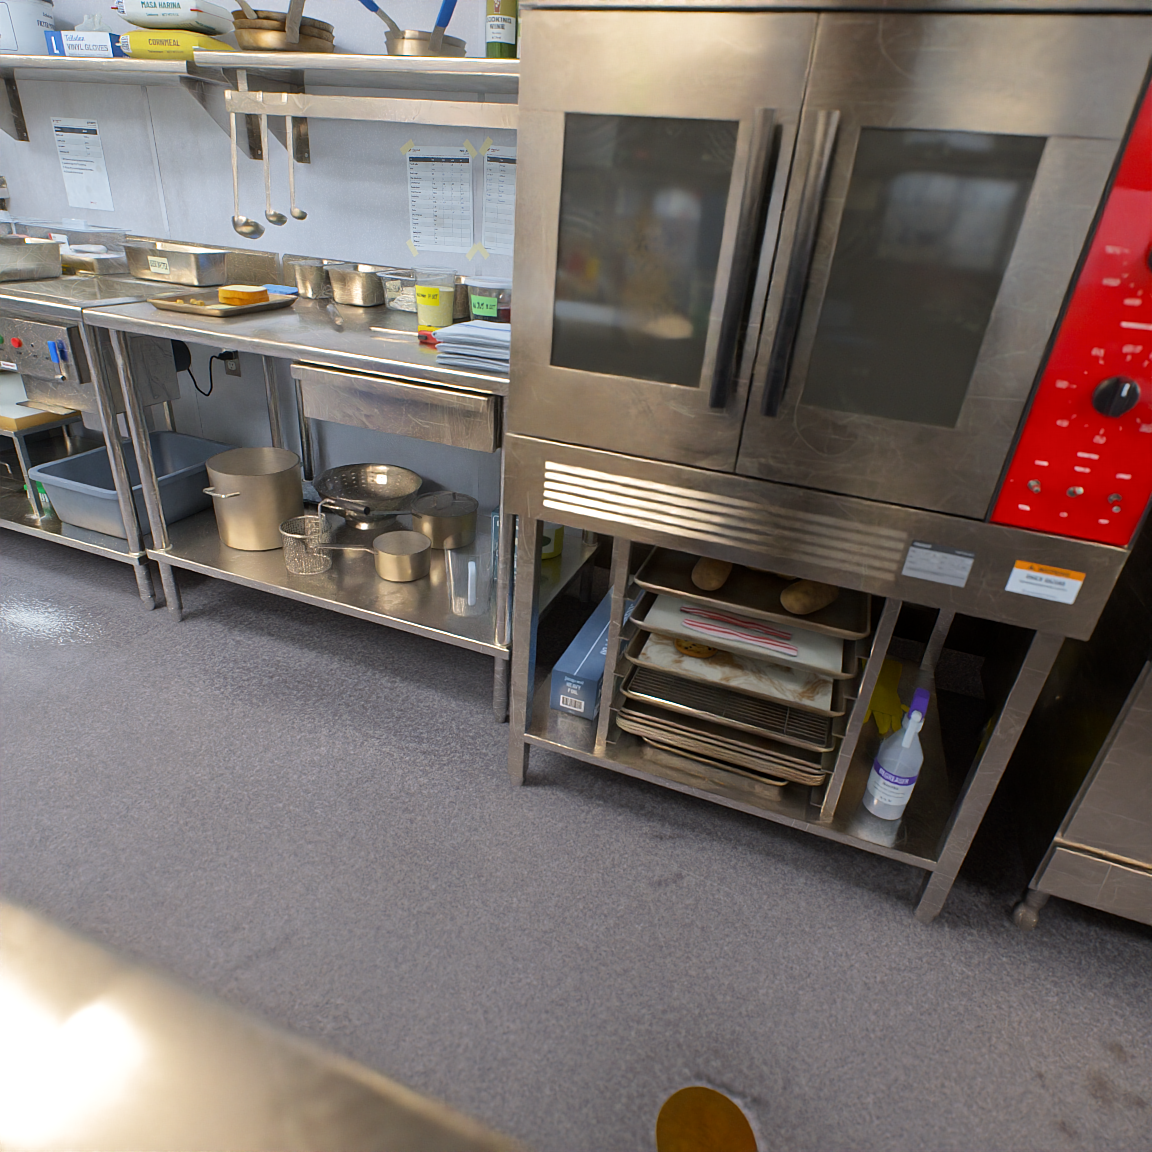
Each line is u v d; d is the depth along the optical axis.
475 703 2.001
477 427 1.566
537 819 1.648
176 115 2.370
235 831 1.556
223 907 1.395
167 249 2.397
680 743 1.575
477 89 1.945
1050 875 1.349
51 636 2.131
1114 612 1.307
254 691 1.976
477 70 1.689
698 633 1.504
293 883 1.453
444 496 2.338
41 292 2.140
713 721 1.531
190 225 2.522
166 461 2.689
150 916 1.367
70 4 2.341
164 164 2.460
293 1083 0.309
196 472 2.385
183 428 2.923
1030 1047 1.271
